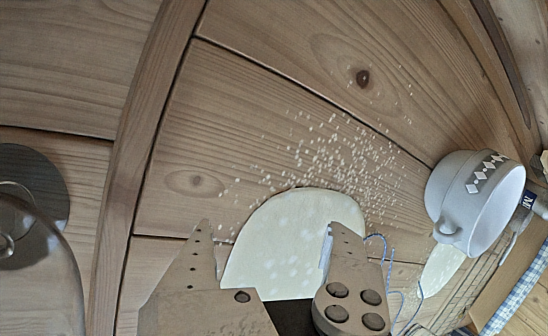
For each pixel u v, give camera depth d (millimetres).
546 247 750
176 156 176
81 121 149
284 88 185
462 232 292
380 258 390
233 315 79
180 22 128
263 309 83
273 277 288
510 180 316
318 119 214
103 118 155
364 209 307
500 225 346
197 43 140
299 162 229
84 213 182
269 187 229
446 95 269
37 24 101
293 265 293
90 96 143
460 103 288
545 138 517
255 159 208
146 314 78
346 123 229
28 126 132
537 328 1024
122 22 126
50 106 133
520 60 316
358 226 313
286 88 186
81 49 124
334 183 263
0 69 103
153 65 136
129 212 180
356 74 205
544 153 472
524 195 578
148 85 141
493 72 314
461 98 284
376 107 234
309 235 281
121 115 160
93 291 198
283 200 240
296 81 187
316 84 194
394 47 204
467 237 292
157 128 161
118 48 135
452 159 300
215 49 147
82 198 176
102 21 120
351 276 95
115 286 204
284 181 233
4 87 110
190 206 202
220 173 200
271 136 203
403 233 379
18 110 123
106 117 156
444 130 301
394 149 277
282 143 211
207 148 184
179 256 108
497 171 260
